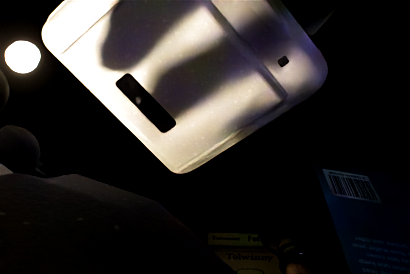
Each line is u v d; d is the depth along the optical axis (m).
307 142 0.569
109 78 0.219
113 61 0.214
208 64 0.209
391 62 0.503
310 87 0.213
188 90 0.217
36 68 0.492
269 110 0.221
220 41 0.202
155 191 0.496
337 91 0.529
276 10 0.200
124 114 0.228
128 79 0.218
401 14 0.476
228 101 0.217
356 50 0.502
